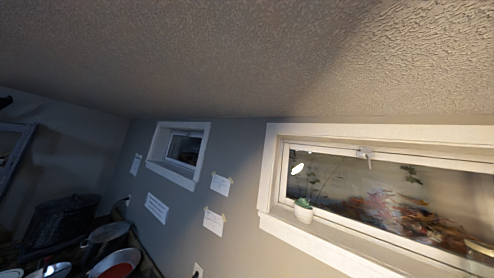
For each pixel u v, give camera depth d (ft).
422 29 0.546
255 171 2.012
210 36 0.762
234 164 2.260
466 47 0.586
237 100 1.659
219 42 0.794
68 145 4.457
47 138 4.076
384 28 0.567
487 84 0.765
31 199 3.893
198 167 2.673
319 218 1.749
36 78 2.206
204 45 0.839
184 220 2.558
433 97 0.961
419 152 1.432
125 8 0.679
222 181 2.298
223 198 2.200
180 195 2.816
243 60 0.915
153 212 3.184
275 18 0.602
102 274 2.427
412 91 0.935
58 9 0.756
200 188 2.549
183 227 2.524
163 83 1.529
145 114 4.050
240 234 1.882
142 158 4.345
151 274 2.519
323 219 1.726
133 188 4.126
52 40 1.064
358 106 1.283
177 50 0.928
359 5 0.503
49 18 0.836
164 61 1.088
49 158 4.131
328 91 1.115
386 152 1.585
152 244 2.897
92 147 4.980
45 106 4.009
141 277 2.582
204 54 0.922
